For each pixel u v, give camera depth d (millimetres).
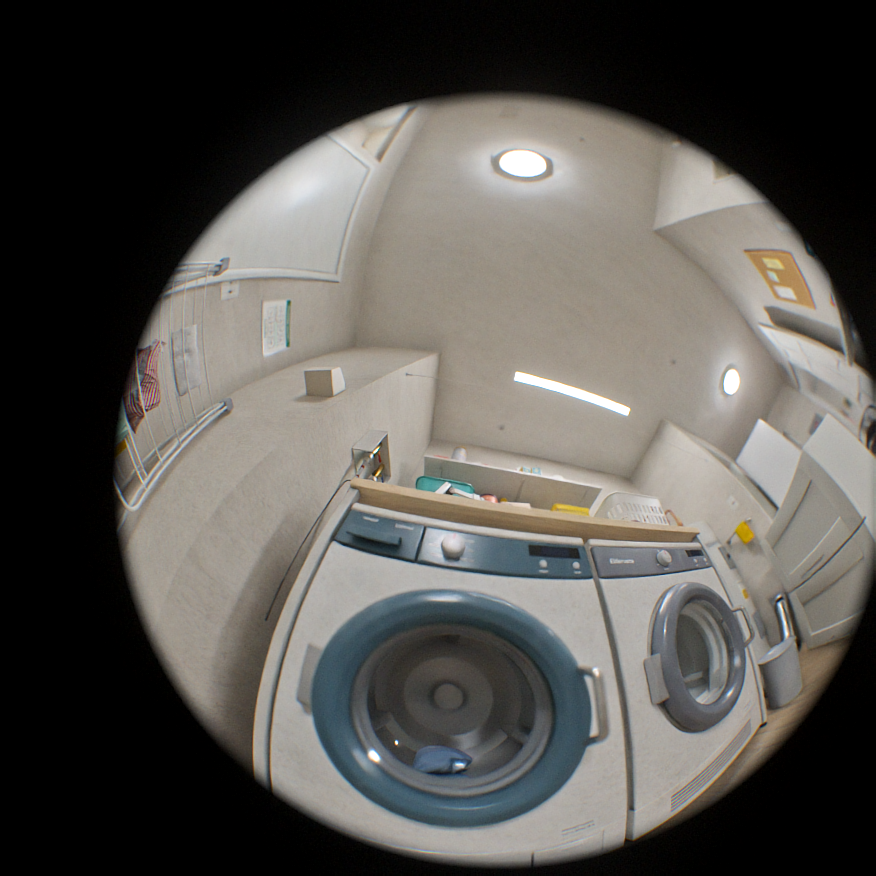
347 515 428
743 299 718
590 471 2297
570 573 451
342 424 565
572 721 179
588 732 160
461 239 994
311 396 516
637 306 1274
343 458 611
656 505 867
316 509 487
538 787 83
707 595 391
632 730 167
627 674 269
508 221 893
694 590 400
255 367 550
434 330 1484
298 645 188
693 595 393
